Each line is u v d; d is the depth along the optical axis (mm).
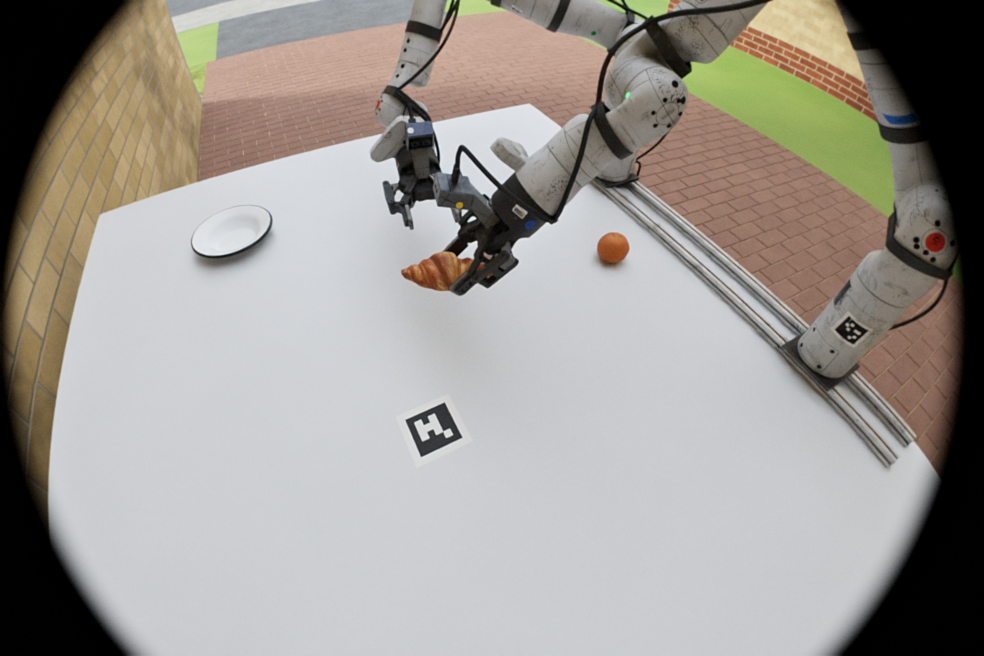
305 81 3635
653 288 796
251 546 501
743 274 794
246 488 549
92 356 686
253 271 825
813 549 492
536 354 696
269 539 508
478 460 580
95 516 508
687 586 474
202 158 2756
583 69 3788
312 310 758
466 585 480
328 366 680
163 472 558
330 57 4069
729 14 367
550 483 560
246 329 729
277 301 772
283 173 1065
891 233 467
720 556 495
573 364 684
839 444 585
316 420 618
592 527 523
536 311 758
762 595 462
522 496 549
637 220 928
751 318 735
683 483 557
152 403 629
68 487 530
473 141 1166
